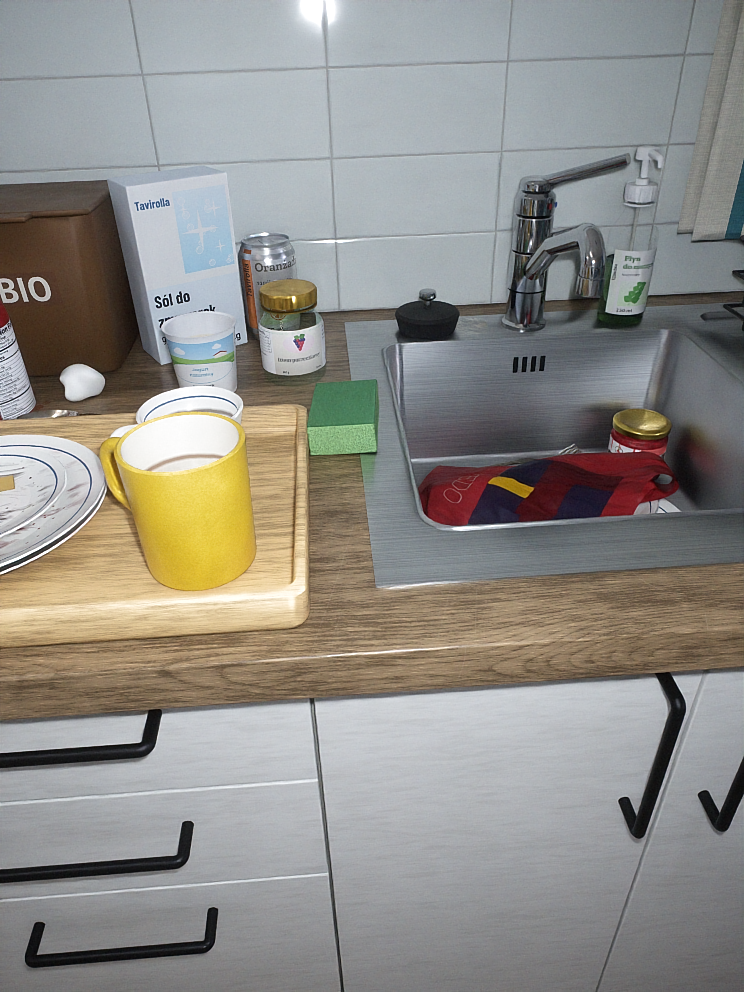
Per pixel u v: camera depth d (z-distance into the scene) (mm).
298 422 630
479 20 779
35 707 449
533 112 832
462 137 842
